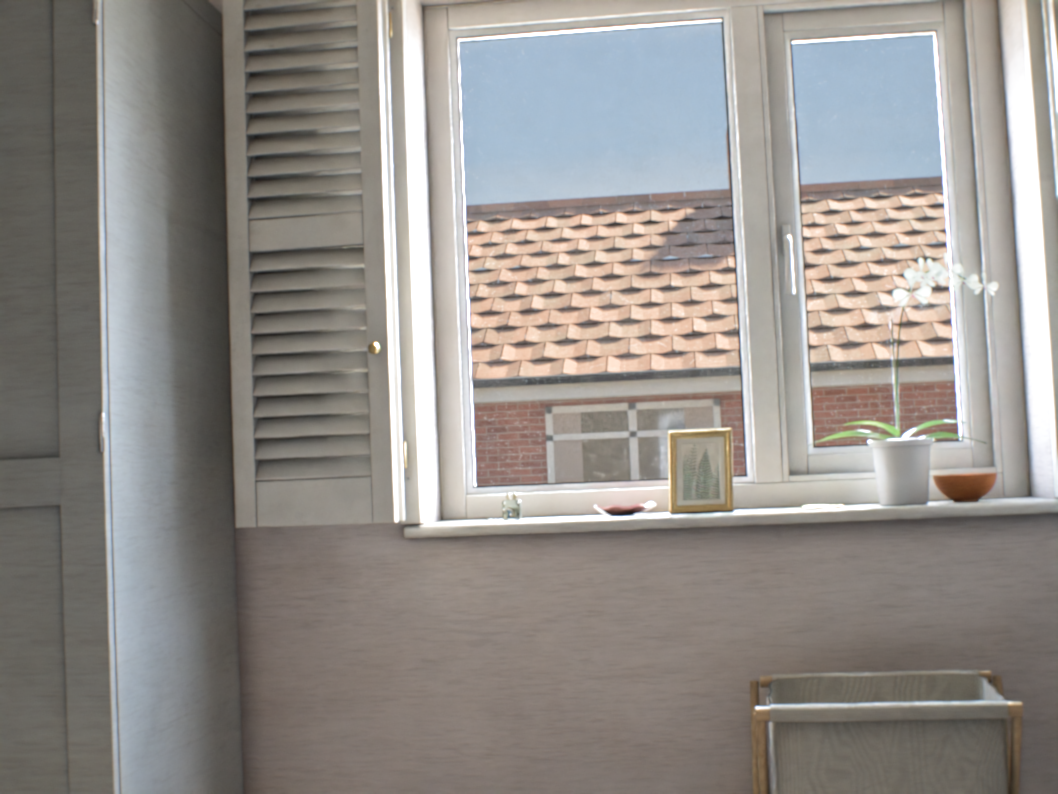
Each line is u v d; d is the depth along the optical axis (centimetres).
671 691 255.6
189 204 248.3
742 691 254.1
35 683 207.5
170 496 232.7
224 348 263.8
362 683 262.4
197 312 250.0
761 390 274.6
